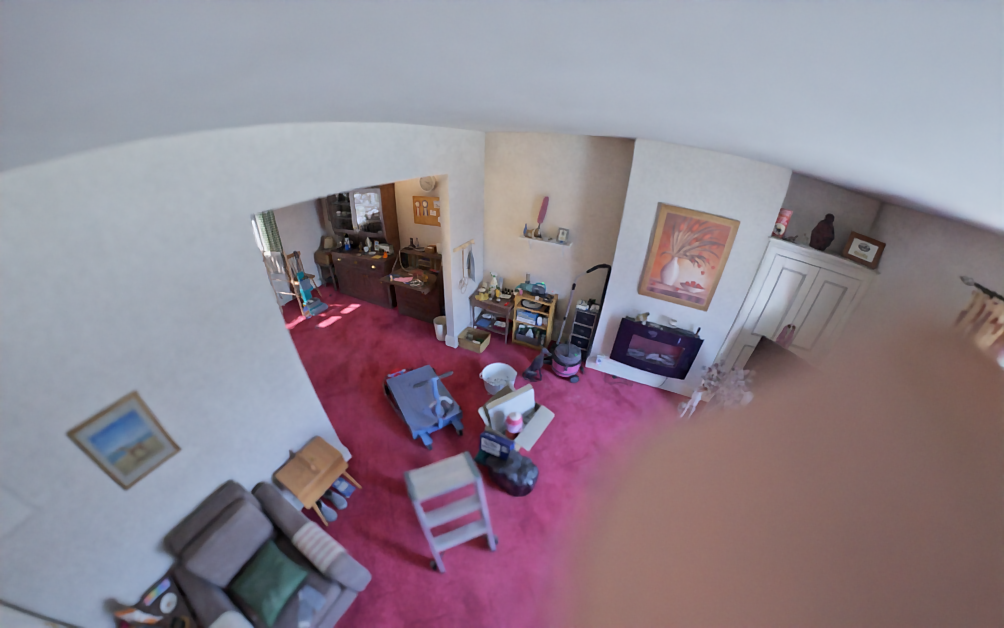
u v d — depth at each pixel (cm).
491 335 414.8
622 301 299.3
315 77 58.1
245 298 133.2
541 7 31.2
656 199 236.2
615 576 10.7
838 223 181.6
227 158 103.6
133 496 83.8
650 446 17.2
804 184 185.8
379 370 345.3
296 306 475.6
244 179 114.9
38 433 48.3
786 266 201.2
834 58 21.5
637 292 286.8
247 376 142.5
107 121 38.2
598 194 289.4
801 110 45.9
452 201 292.9
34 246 44.0
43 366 51.0
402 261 432.1
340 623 129.3
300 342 386.1
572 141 273.7
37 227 43.7
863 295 169.1
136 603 75.0
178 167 85.4
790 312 214.6
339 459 187.6
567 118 154.8
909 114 23.2
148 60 24.0
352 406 293.9
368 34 38.6
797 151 94.0
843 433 5.9
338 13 29.5
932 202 70.1
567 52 48.9
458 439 266.8
